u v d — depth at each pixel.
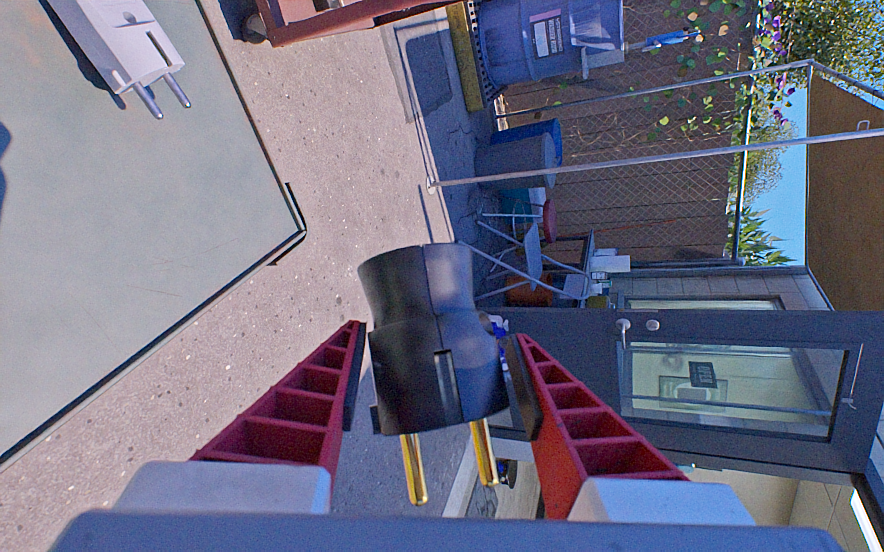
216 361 1.206
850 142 2.309
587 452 0.088
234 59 1.288
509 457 3.296
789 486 4.766
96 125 0.220
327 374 0.098
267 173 0.321
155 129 0.247
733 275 3.758
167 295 0.251
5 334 0.187
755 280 3.646
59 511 0.875
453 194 2.787
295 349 1.482
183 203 0.261
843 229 2.522
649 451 0.088
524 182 3.087
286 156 1.468
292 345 1.470
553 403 0.098
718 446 2.397
